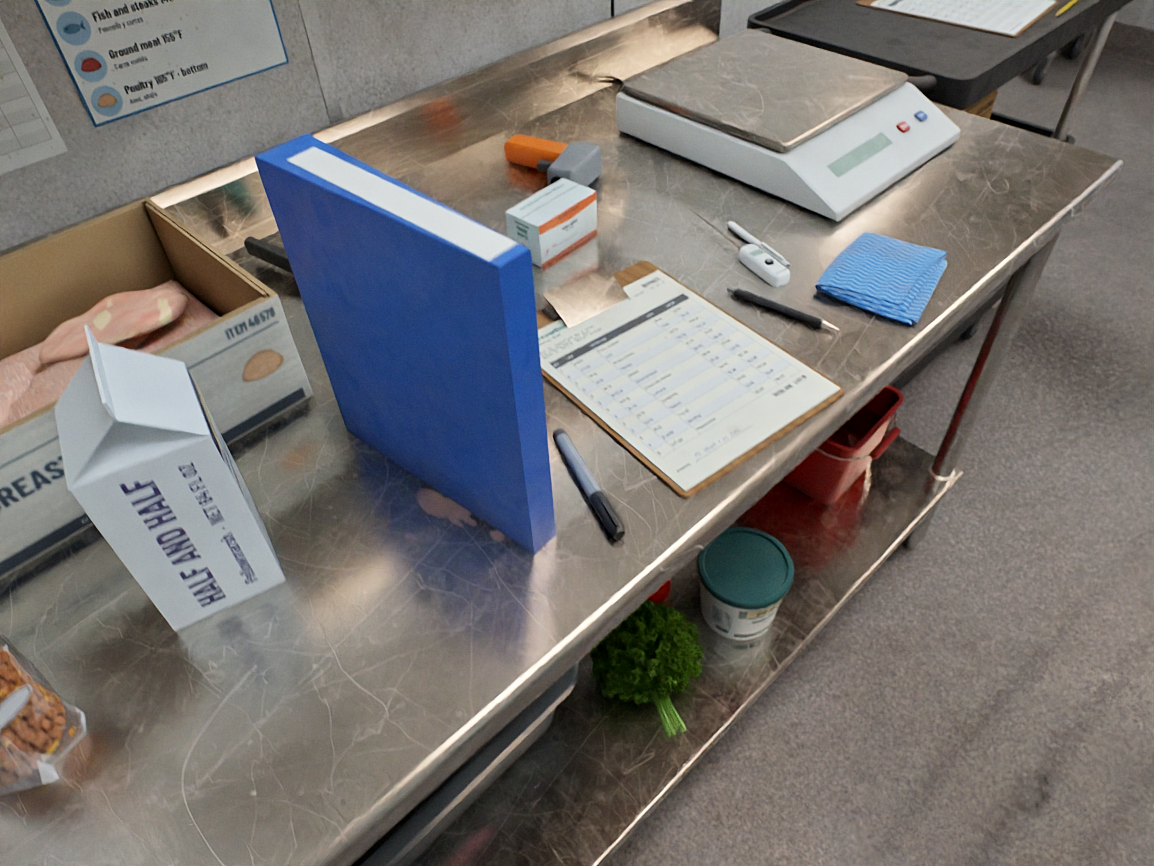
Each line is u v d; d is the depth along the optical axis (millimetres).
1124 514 1827
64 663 638
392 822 568
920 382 2161
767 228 1047
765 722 1518
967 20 1508
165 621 662
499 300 504
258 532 634
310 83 1068
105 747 588
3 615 672
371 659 630
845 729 1502
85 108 902
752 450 768
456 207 1115
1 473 652
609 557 690
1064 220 1061
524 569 685
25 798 564
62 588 689
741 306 932
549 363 867
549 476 650
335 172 578
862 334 888
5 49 825
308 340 918
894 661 1595
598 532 709
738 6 1595
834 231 1036
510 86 1240
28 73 850
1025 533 1801
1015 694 1538
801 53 1262
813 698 1547
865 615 1670
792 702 1543
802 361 855
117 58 898
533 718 1096
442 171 1190
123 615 667
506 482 647
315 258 632
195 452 559
